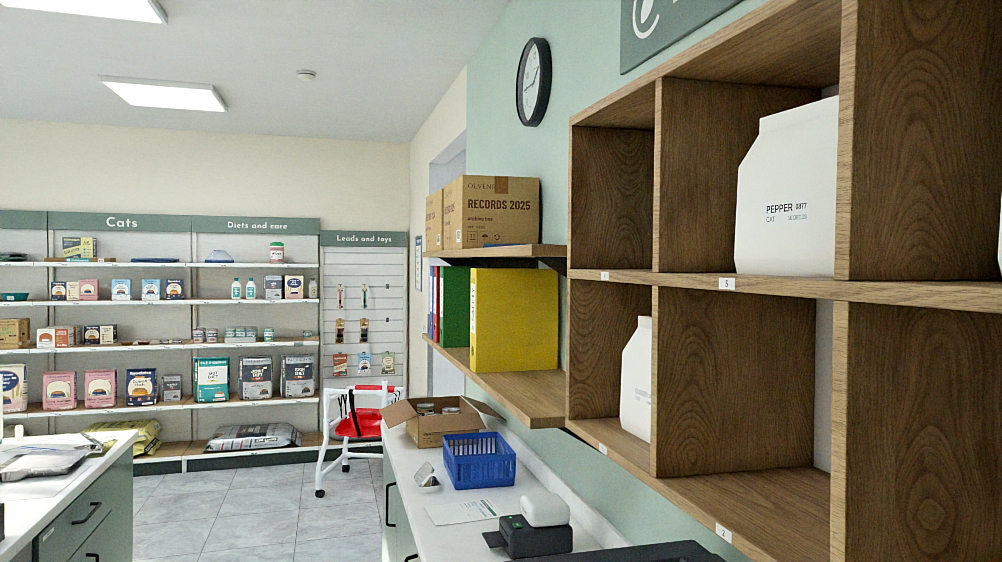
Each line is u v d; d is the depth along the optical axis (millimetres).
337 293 5491
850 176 568
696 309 909
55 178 5029
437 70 3522
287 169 5468
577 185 1213
